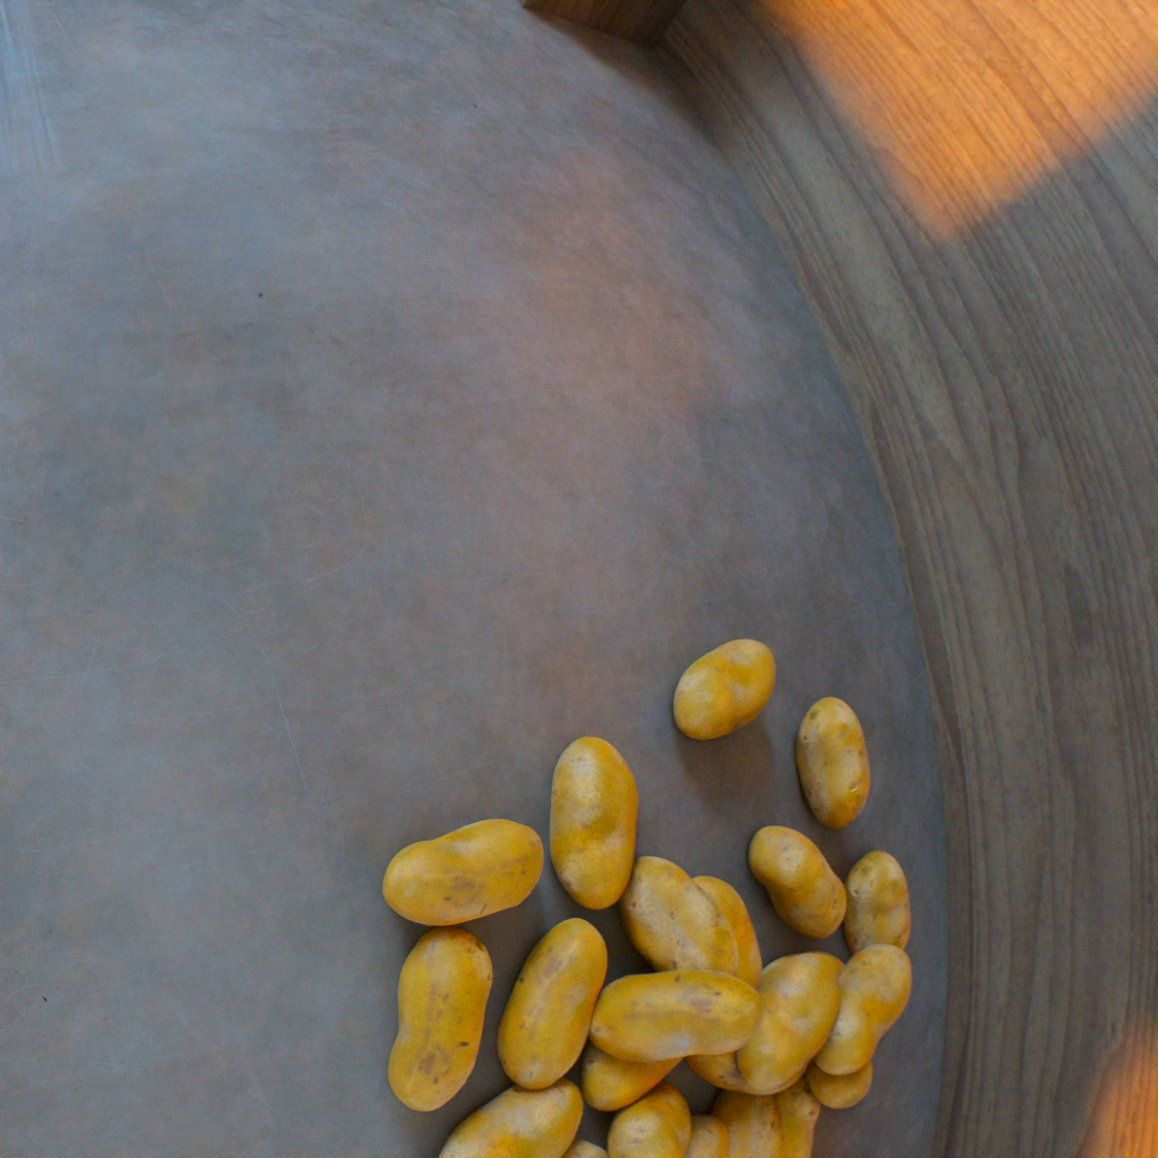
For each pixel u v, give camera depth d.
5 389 0.467
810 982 0.297
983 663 0.361
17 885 0.403
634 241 0.518
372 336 0.480
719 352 0.494
